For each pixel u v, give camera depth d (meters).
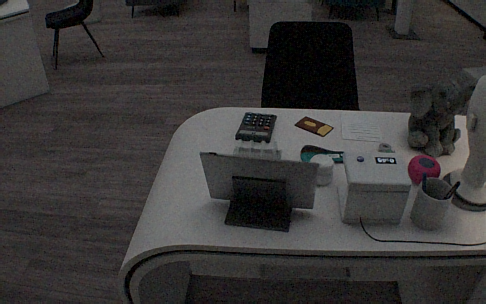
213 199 0.954
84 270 1.650
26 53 2.855
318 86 1.893
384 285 1.576
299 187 0.842
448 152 1.072
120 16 4.874
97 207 1.987
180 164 1.113
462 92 0.923
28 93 3.020
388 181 0.809
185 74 3.303
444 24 4.547
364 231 0.844
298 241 0.841
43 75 3.026
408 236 0.840
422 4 5.316
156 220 0.945
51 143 2.483
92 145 2.456
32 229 1.844
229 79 3.204
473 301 0.949
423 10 5.042
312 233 0.859
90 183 2.146
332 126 1.217
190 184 1.012
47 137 2.545
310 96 1.910
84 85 3.195
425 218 0.837
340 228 0.869
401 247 0.816
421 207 0.834
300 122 1.228
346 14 4.744
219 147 1.133
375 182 0.808
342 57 1.830
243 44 3.864
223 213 0.914
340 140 1.154
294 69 1.867
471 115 0.813
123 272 0.926
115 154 2.373
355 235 0.850
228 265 0.904
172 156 1.193
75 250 1.743
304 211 0.916
